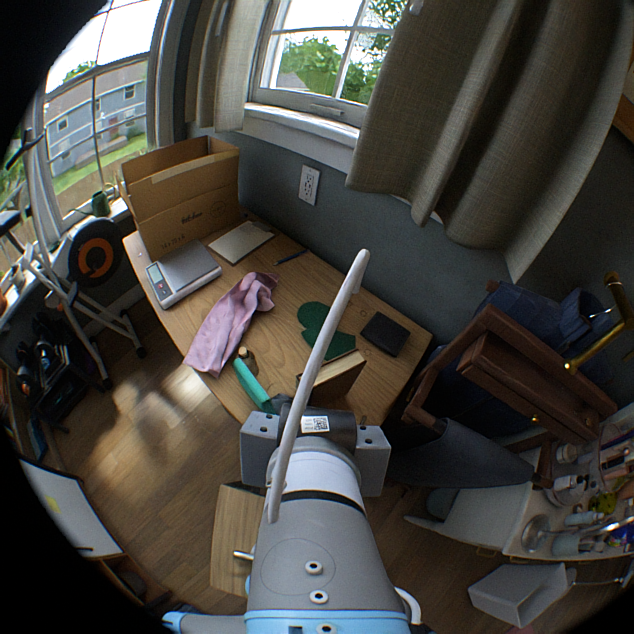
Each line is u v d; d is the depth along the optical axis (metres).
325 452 0.138
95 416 0.552
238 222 0.775
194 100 0.559
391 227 0.593
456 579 0.551
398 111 0.318
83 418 0.486
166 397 0.859
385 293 0.731
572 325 0.350
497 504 0.451
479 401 0.597
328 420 0.164
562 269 0.407
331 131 0.482
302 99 0.570
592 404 0.318
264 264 0.680
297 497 0.089
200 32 0.327
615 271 0.328
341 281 0.721
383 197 0.557
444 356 0.471
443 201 0.432
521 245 0.367
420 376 0.552
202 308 0.521
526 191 0.331
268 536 0.061
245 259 0.671
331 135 0.488
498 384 0.356
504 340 0.409
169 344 1.043
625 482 0.328
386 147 0.369
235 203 0.718
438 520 0.824
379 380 0.543
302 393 0.080
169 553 0.305
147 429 0.702
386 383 0.542
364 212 0.611
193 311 0.506
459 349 0.438
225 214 0.708
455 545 0.717
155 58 0.395
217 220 0.692
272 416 0.176
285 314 0.590
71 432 0.369
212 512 0.590
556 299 0.446
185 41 0.429
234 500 0.340
